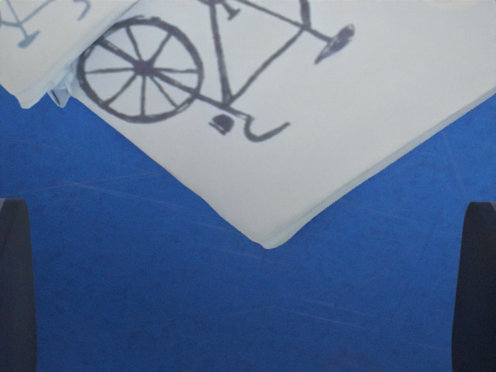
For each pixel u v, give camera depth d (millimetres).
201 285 416
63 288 423
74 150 383
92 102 360
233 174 372
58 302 428
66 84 346
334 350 431
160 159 372
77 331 436
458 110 346
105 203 396
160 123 362
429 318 417
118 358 444
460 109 346
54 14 330
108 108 360
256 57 346
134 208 397
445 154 372
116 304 426
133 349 440
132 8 339
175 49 346
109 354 443
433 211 386
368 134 355
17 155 387
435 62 337
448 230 391
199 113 360
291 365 438
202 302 421
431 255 398
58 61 339
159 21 341
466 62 335
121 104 359
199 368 443
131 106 359
